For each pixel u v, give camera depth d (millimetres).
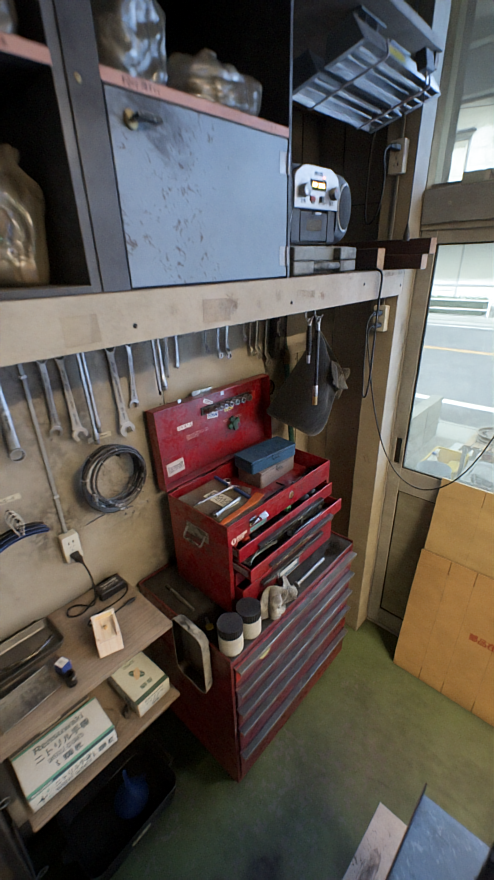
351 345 1633
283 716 1459
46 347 531
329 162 1448
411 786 1421
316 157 1458
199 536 1199
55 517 1076
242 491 1254
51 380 971
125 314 603
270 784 1438
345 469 1863
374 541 1847
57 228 570
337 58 780
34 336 517
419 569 1689
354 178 1411
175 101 575
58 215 556
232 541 1119
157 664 1503
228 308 754
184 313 683
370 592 2020
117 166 540
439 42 1019
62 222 555
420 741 1552
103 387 1078
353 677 1796
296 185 885
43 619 1093
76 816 1366
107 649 1007
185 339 1240
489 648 1551
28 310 503
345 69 820
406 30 943
